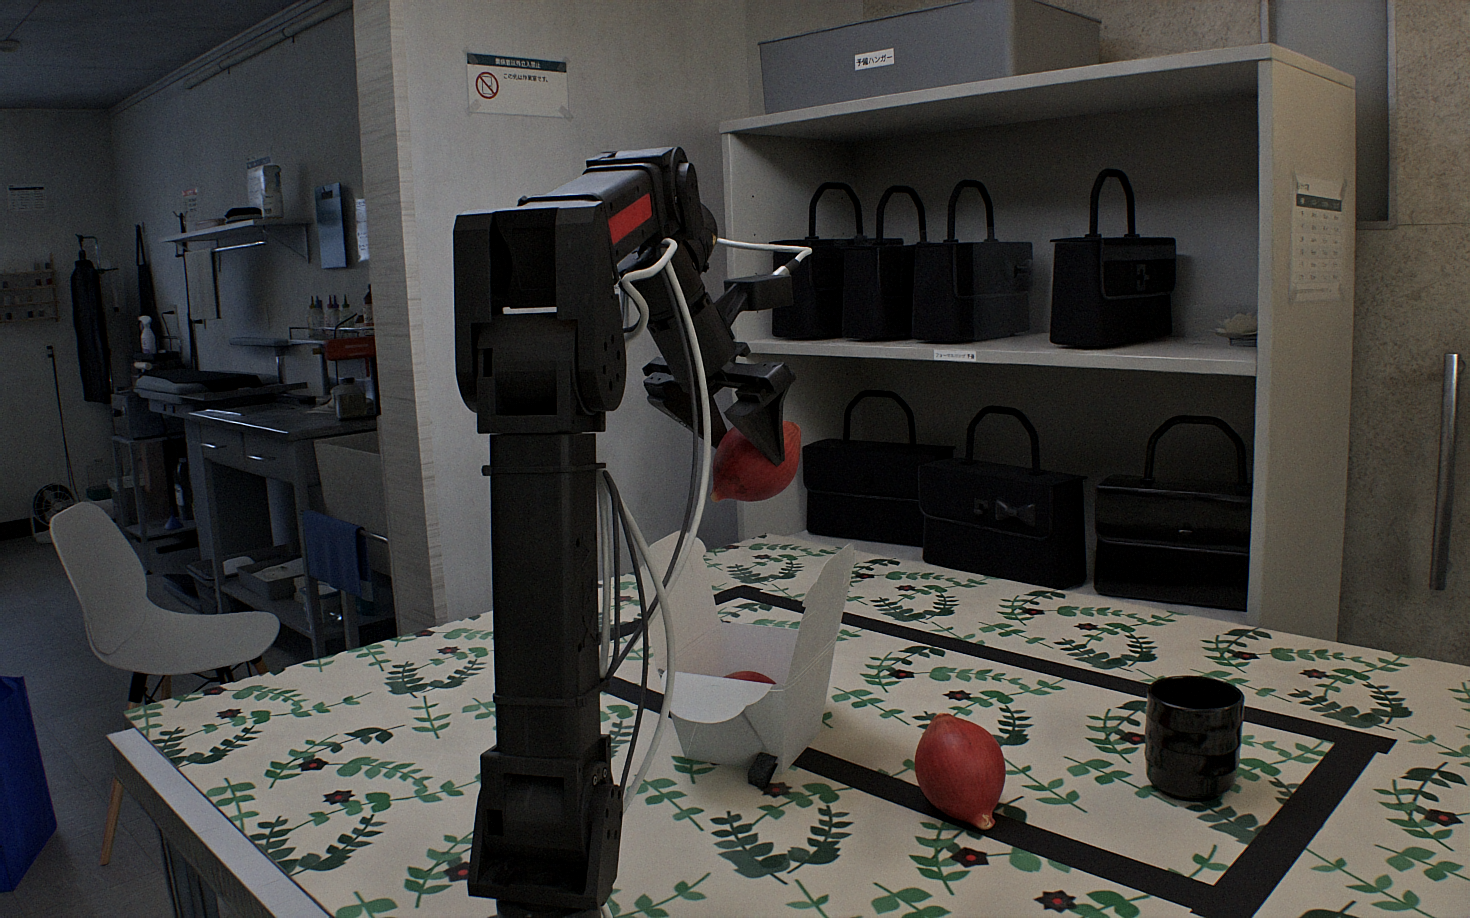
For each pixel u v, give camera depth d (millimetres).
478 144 1959
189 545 5580
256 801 927
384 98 1854
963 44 1553
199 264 4713
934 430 2054
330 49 3983
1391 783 863
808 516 2039
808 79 1752
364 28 1875
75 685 3632
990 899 749
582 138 2116
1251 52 1235
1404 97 1459
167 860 1137
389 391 1977
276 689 1193
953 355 1612
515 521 629
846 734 1034
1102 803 873
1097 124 1737
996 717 1055
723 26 2344
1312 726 984
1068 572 1630
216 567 4009
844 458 1972
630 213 733
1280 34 1581
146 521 5855
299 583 3771
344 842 857
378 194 1911
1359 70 1509
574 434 628
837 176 2062
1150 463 1575
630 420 2263
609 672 670
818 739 1026
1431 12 1413
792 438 956
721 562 1653
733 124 1843
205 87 4940
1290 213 1294
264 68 4431
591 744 649
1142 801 872
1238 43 1615
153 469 5615
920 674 1175
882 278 1754
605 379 630
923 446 1955
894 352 1688
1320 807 836
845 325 1809
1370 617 1597
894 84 1645
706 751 983
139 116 5704
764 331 1961
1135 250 1535
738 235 1896
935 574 1543
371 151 1910
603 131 2150
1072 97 1546
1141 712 1045
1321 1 1530
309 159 4219
